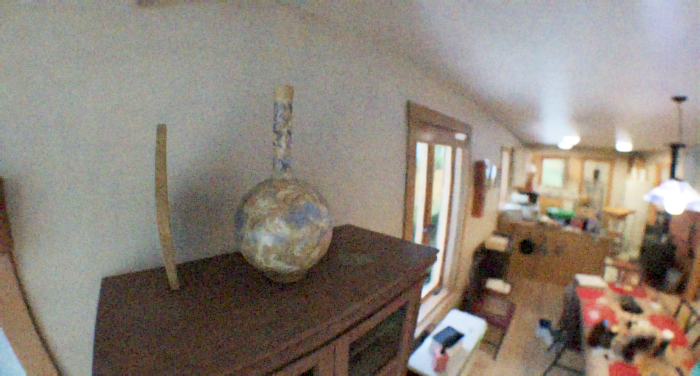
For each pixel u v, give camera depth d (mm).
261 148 710
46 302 315
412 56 1160
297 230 442
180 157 552
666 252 1906
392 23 835
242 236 452
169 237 284
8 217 262
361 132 1006
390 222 1224
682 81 485
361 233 849
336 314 401
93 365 193
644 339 695
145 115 479
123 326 287
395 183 1219
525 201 3780
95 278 411
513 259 3416
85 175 394
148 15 434
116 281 410
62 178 356
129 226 474
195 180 585
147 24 439
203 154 594
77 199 383
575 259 2656
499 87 1488
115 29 388
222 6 560
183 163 559
